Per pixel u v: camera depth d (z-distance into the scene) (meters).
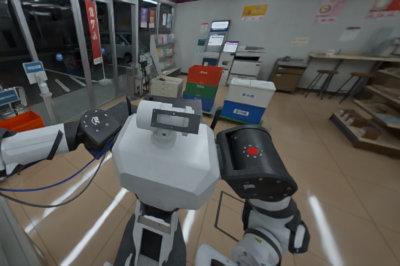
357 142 1.961
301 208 1.337
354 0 2.943
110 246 1.130
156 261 0.593
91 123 0.409
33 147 0.361
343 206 1.343
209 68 2.744
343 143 2.074
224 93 3.839
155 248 0.594
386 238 1.133
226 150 0.356
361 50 3.123
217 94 3.790
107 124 0.417
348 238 1.139
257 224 0.426
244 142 0.343
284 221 0.370
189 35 4.997
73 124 0.414
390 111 2.021
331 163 1.773
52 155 0.382
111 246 1.130
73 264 1.047
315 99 3.381
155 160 0.326
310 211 1.313
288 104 3.190
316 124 2.500
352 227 1.201
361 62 3.182
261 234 0.378
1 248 0.514
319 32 3.356
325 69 3.520
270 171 0.271
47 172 1.756
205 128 0.379
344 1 3.009
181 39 5.203
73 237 1.186
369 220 1.241
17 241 0.550
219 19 4.343
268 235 0.383
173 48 5.374
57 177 1.691
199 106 0.455
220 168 0.333
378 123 2.211
